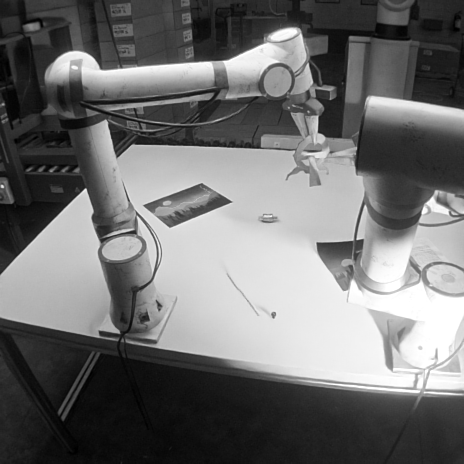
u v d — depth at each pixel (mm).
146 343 980
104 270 911
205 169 1790
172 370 2000
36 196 2413
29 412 1777
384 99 517
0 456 1568
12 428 1696
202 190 1626
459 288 769
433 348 836
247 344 969
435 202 847
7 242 3009
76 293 1138
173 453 1627
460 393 879
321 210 1470
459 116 470
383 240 669
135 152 1994
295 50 875
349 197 1543
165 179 1724
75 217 1493
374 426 1690
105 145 889
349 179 1669
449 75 7087
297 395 1855
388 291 786
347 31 8861
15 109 4881
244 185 1650
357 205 1492
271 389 1890
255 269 1205
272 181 1672
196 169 1794
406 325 887
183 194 1603
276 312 1055
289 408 1799
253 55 852
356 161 528
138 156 1949
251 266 1217
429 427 1655
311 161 1140
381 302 830
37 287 1162
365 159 520
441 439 1598
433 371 851
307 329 1001
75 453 1613
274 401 1834
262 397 1855
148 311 982
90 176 911
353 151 1067
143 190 1648
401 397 1803
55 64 771
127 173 1793
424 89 6474
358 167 536
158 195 1607
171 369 2006
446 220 1390
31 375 1311
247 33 8929
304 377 938
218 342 977
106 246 934
